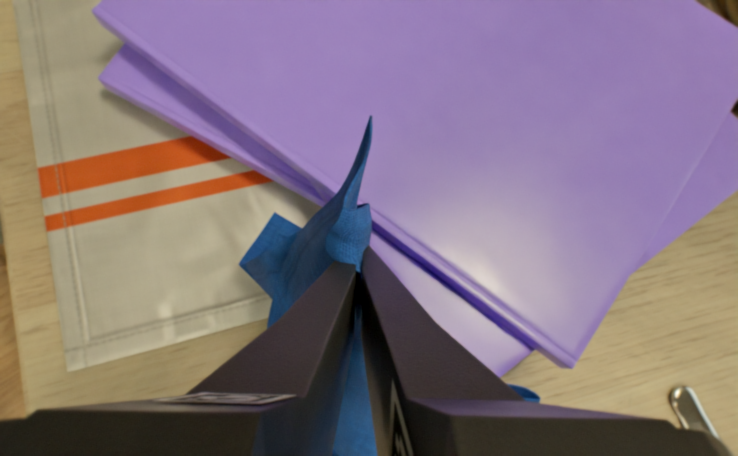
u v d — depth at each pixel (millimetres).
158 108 219
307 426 75
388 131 205
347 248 114
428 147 205
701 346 233
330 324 89
